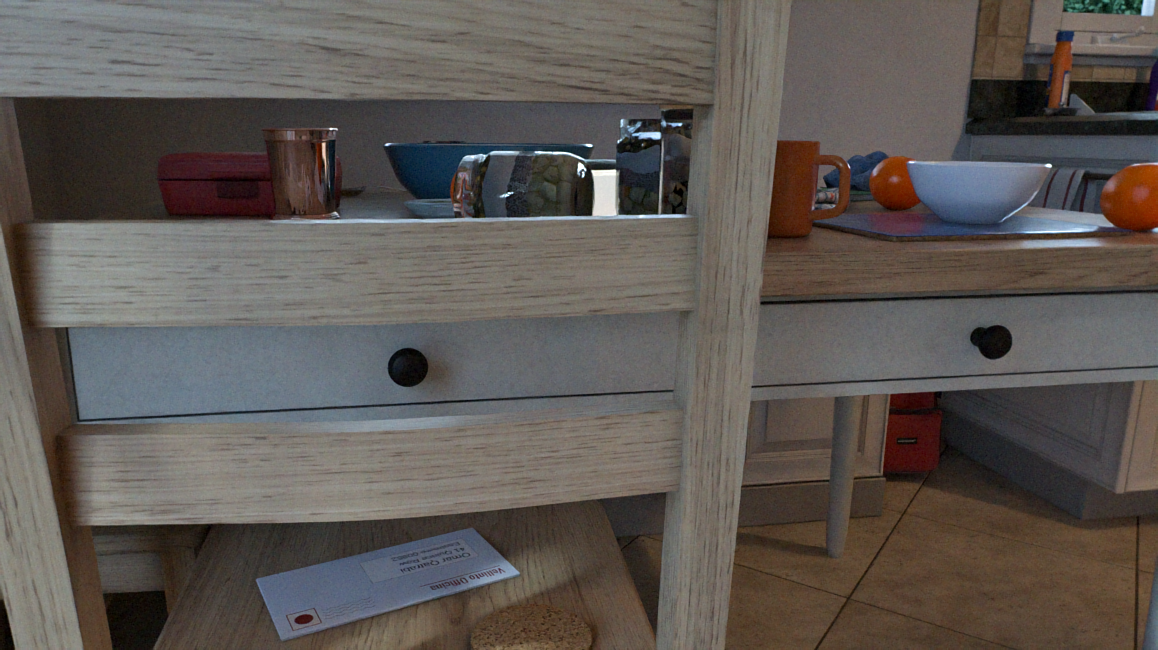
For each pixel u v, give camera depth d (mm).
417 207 936
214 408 719
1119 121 1781
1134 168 914
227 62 369
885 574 1701
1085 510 1940
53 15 362
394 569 795
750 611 1566
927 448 2121
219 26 366
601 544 854
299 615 718
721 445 476
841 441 1699
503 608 725
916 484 2143
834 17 2131
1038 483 2073
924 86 2217
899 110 2220
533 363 762
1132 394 1798
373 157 2006
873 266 759
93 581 475
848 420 1683
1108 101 2300
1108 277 807
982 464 2272
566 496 474
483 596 755
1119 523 1933
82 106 1868
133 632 1489
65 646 457
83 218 1921
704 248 436
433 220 419
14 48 364
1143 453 1841
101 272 403
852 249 763
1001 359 851
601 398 784
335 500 448
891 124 2225
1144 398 1807
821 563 1743
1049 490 2038
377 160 2009
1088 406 1916
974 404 2298
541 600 749
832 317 806
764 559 1758
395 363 707
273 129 906
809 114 2177
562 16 389
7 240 389
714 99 414
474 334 746
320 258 406
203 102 1911
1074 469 1962
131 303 406
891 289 768
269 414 731
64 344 687
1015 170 877
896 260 762
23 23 362
